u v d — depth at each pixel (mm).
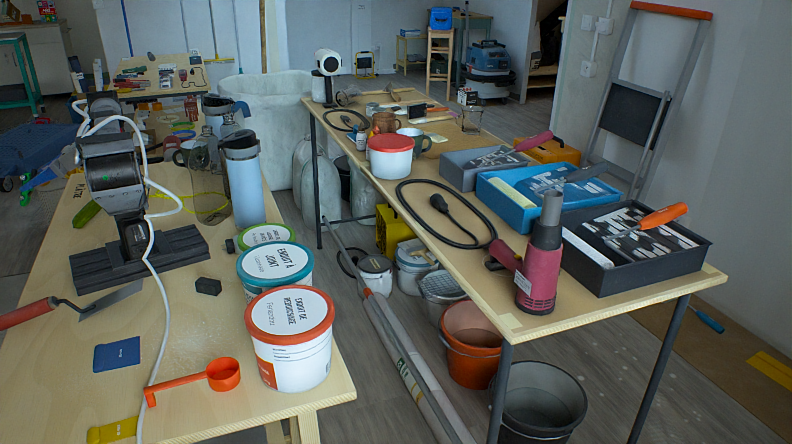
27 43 4643
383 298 2220
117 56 4386
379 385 1901
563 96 3115
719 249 2278
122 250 1137
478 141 1897
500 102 5432
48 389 837
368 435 1702
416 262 2313
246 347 944
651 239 1183
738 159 2125
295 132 3200
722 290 2293
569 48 2994
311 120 2422
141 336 963
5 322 953
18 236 2817
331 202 2825
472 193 1500
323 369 857
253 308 842
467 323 2012
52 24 4928
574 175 1413
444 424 1537
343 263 2632
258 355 826
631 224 1243
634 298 1056
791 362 2001
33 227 2912
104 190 820
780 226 1997
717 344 2102
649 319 2250
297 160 2972
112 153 835
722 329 2146
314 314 832
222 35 4625
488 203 1416
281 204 3219
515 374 1693
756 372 1954
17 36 4343
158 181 1601
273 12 4695
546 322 985
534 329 968
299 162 2970
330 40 6284
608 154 2842
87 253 1142
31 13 5198
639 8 2415
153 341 952
